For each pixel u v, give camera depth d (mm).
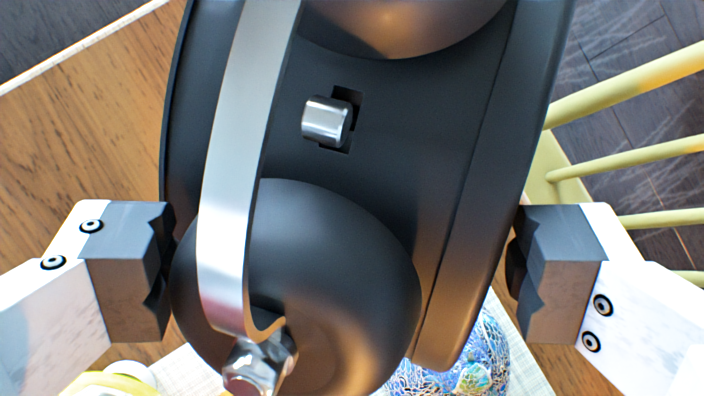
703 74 1256
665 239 1273
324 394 97
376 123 98
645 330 84
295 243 84
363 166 99
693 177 1270
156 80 415
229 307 66
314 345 90
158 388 429
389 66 97
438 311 107
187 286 92
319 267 84
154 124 417
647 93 1244
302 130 88
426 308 109
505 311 456
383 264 89
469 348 372
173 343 430
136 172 418
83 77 409
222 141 57
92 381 375
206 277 63
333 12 81
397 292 90
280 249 84
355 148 99
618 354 90
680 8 1239
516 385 462
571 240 92
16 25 1088
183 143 106
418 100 96
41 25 1094
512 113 93
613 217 97
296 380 97
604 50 1226
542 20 94
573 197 760
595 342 93
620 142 1245
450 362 120
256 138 56
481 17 86
